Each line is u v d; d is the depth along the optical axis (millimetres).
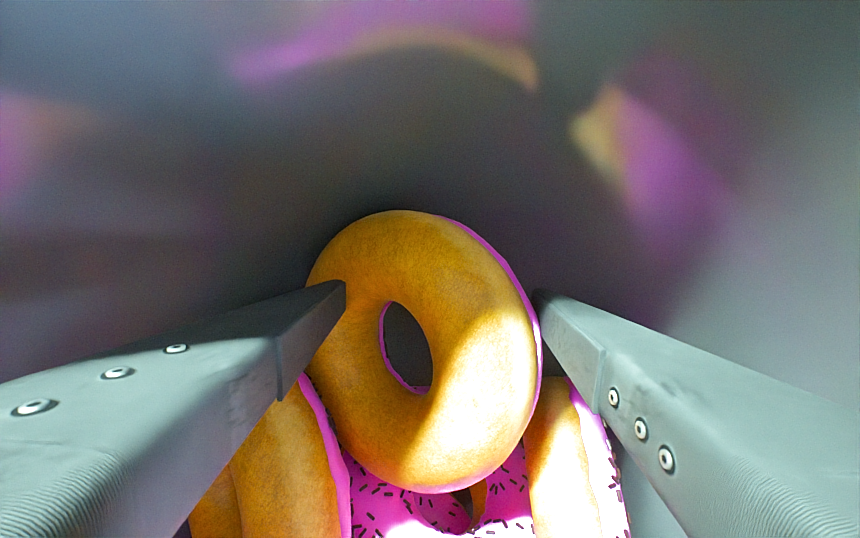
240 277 151
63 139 74
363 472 158
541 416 160
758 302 129
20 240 83
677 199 120
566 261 174
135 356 63
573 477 139
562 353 102
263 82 85
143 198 96
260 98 89
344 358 151
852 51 75
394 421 136
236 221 123
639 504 210
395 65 91
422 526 153
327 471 126
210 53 75
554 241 165
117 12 63
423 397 135
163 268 119
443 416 116
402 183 137
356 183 131
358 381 150
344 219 151
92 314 111
